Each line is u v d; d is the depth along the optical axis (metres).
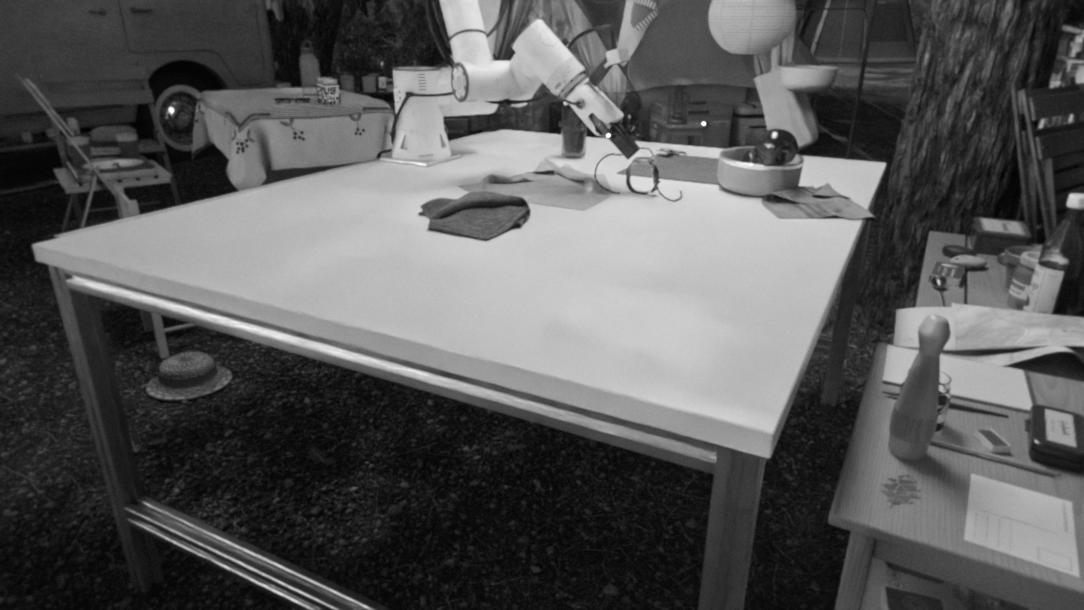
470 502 1.657
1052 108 2.122
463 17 1.442
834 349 1.979
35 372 2.242
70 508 1.630
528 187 1.516
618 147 1.448
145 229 1.200
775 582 1.429
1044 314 1.386
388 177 1.603
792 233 1.211
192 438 1.897
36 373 2.225
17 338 2.473
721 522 0.695
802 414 2.039
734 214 1.326
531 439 1.910
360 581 1.426
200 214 1.292
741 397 0.685
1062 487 0.897
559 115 5.538
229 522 1.581
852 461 0.944
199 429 1.942
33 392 2.123
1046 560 0.775
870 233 3.751
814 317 0.871
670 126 5.040
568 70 1.402
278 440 1.891
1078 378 1.263
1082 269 2.390
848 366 2.323
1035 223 2.145
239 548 1.192
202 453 1.838
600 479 1.745
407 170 1.678
